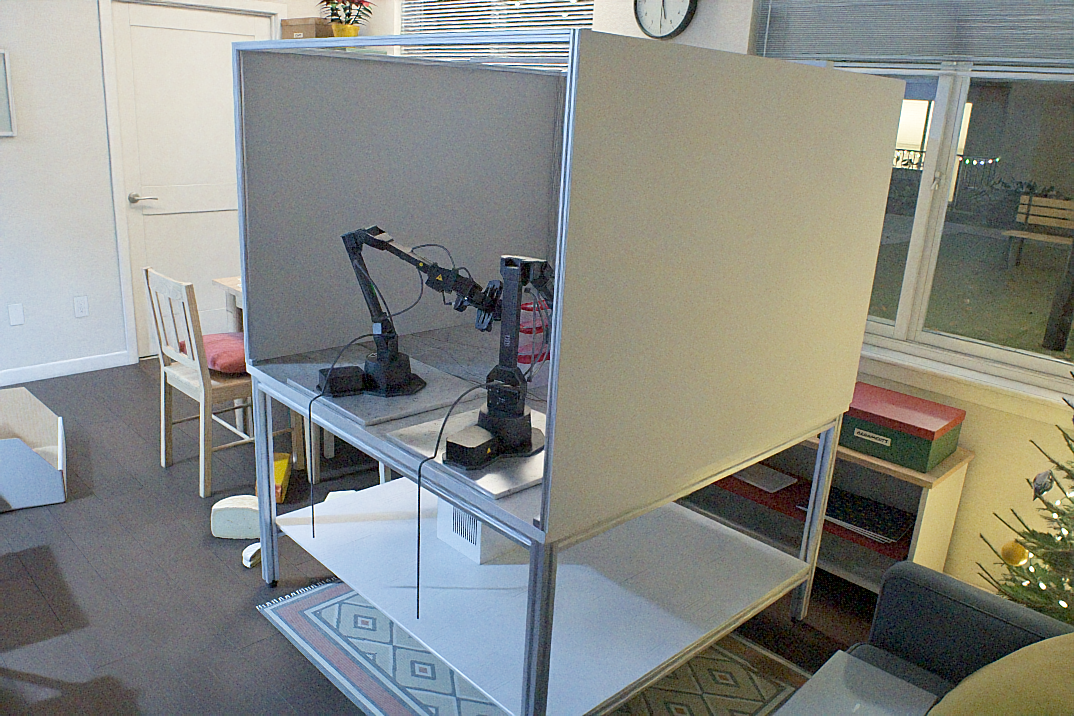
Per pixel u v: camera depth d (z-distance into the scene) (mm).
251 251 2457
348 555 2536
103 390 4400
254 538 3043
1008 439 2687
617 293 1592
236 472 3557
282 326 2591
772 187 1881
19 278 4314
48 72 4167
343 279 2702
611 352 1625
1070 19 2391
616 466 1733
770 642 2611
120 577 2744
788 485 3097
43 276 4395
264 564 2734
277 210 2481
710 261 1782
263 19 4946
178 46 4651
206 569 2826
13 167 4165
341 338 2754
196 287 5087
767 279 1967
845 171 2104
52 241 4384
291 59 2390
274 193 2461
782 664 2498
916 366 2844
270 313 2551
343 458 3759
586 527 1742
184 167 4851
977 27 2572
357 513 2794
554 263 3322
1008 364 2800
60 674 2269
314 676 2339
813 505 2595
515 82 2988
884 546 2699
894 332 3011
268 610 2616
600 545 2682
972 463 2783
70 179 4370
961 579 2872
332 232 2630
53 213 4353
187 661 2363
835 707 1667
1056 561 2143
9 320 4330
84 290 4563
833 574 3025
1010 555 2174
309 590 2737
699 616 2329
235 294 3581
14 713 2111
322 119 2507
